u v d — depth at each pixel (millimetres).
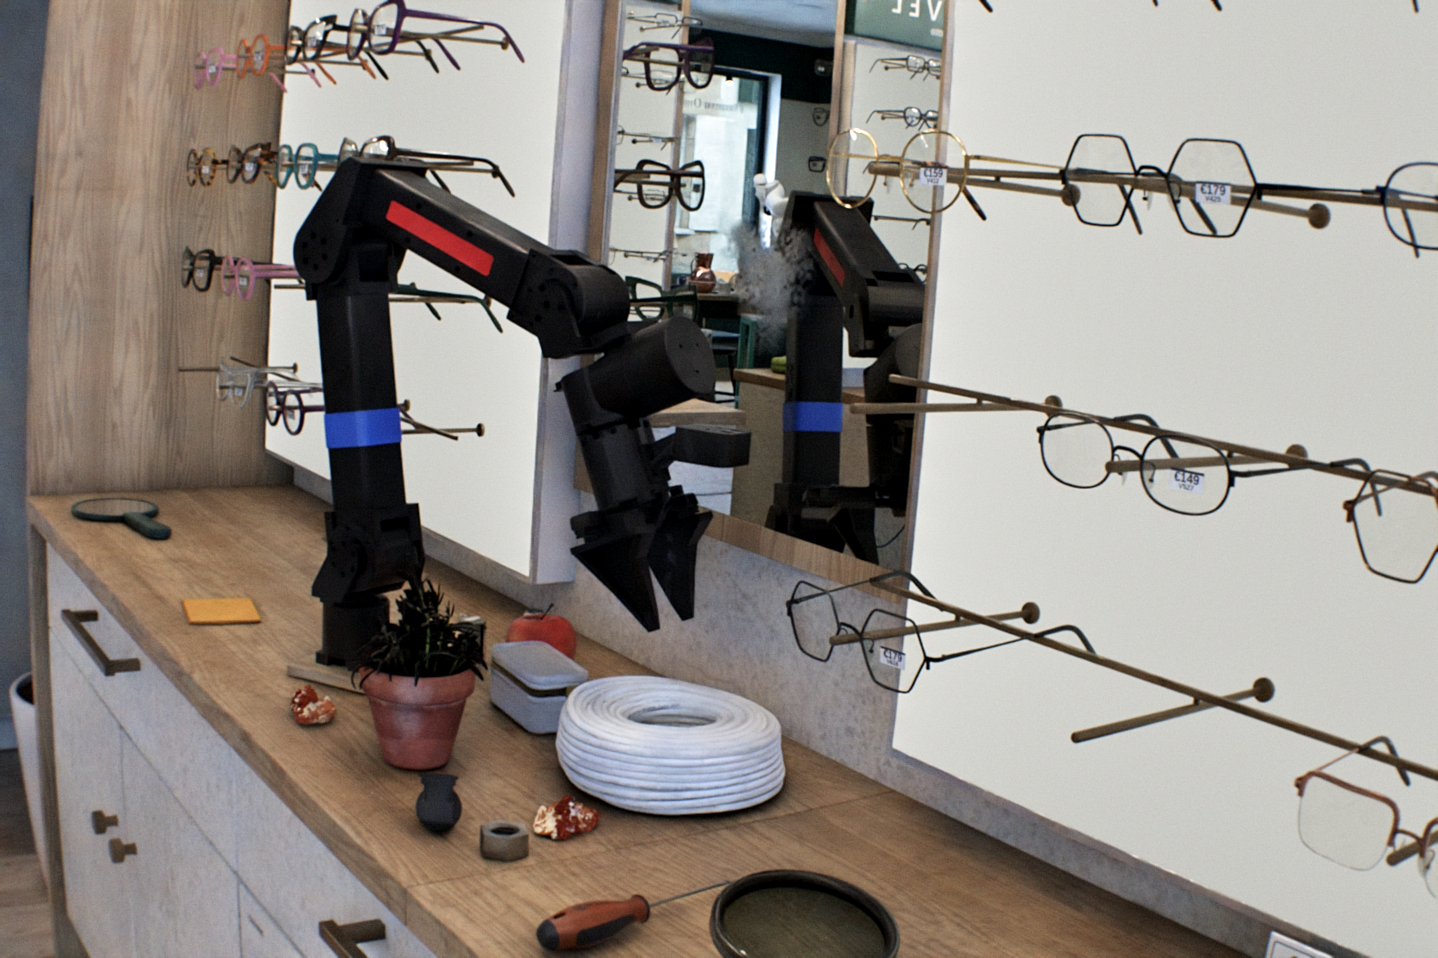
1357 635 783
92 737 1837
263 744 1165
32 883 2418
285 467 2225
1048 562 975
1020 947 909
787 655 1286
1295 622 818
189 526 1900
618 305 1188
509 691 1276
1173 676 892
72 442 2029
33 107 2827
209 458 2153
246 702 1259
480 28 1442
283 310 2111
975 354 1023
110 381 2047
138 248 2036
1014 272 989
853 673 1217
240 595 1595
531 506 1532
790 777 1192
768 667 1308
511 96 1541
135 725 1630
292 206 2075
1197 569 876
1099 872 1007
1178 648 889
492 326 1587
